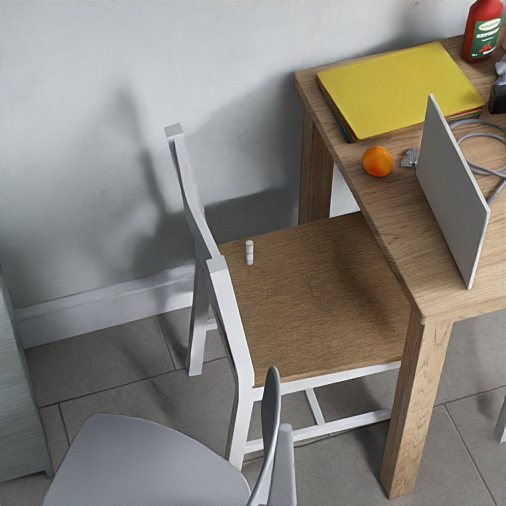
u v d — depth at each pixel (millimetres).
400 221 2099
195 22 2228
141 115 2370
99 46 2196
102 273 2720
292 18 2302
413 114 2252
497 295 1986
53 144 2352
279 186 2688
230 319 2025
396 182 2164
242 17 2257
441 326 2040
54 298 2733
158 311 2881
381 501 2548
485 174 2175
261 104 2460
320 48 2390
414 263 2033
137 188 2534
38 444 2423
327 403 2717
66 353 2812
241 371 2167
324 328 2302
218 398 2726
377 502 2546
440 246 2059
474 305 1982
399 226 2091
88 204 2522
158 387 2747
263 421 1925
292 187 2706
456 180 1951
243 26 2276
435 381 2191
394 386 2748
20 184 2408
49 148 2357
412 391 2192
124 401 2721
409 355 2147
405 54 2372
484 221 1851
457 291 1991
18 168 2371
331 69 2341
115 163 2452
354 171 2183
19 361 2179
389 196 2140
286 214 2776
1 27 2089
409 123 2236
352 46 2416
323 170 2524
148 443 2131
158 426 2147
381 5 2353
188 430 2668
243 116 2470
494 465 2607
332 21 2343
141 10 2163
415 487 2570
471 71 2373
